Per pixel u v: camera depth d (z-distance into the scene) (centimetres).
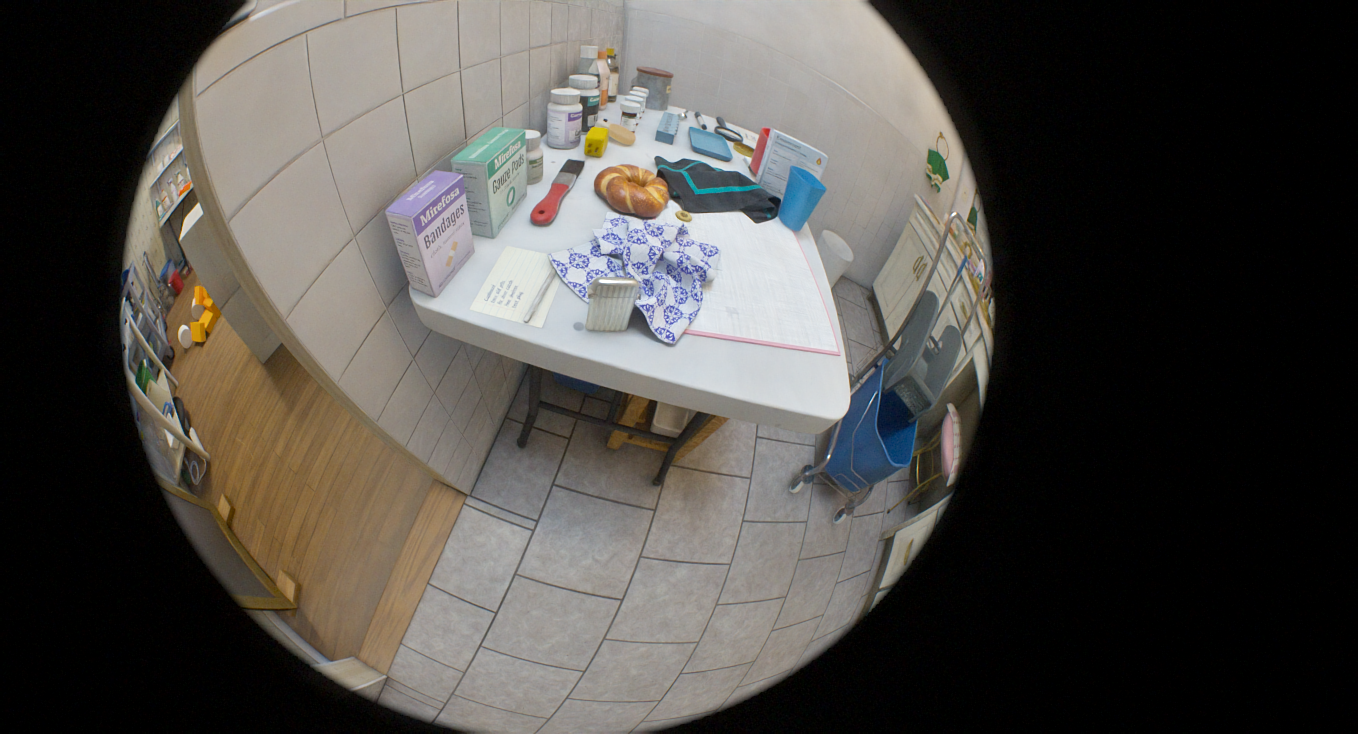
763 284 37.1
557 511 83.4
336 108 19.6
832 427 93.6
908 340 55.3
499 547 75.2
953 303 49.9
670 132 61.8
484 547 74.8
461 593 63.7
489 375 78.8
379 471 86.3
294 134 16.7
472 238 40.9
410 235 28.4
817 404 26.6
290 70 12.6
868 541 52.7
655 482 86.4
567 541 77.3
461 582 66.2
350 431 93.6
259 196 15.7
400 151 30.4
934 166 57.4
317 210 22.5
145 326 76.4
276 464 78.6
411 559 68.5
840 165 109.1
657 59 115.2
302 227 21.4
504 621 58.4
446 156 38.9
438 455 60.0
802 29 67.4
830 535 63.6
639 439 89.7
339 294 28.4
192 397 82.1
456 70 32.9
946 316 55.5
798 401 27.1
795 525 71.3
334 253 26.3
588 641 53.9
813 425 27.2
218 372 96.8
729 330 32.5
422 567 67.3
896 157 80.8
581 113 53.7
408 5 19.4
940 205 70.5
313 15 10.6
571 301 34.8
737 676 29.2
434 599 60.7
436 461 59.5
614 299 29.0
